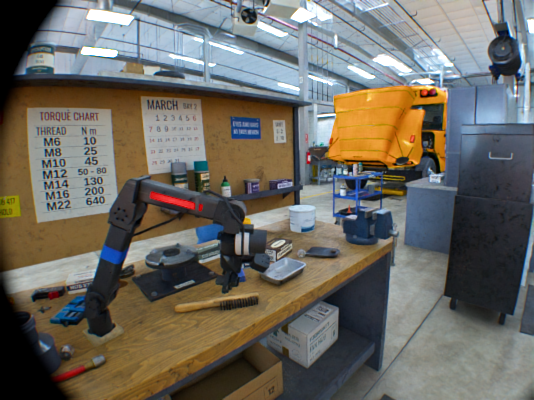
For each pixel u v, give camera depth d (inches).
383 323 59.49
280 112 65.85
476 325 75.98
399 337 73.63
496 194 70.58
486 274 74.25
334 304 68.13
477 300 76.70
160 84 40.39
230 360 54.55
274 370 45.30
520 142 64.82
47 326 26.57
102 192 40.41
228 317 30.99
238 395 40.12
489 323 76.23
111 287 25.41
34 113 32.17
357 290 62.59
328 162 379.60
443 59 635.35
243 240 25.26
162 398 43.56
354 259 46.76
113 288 26.13
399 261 124.13
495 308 73.32
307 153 361.94
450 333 73.62
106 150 40.16
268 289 37.30
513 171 66.95
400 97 221.02
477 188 73.77
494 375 56.59
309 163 363.32
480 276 75.47
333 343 61.02
